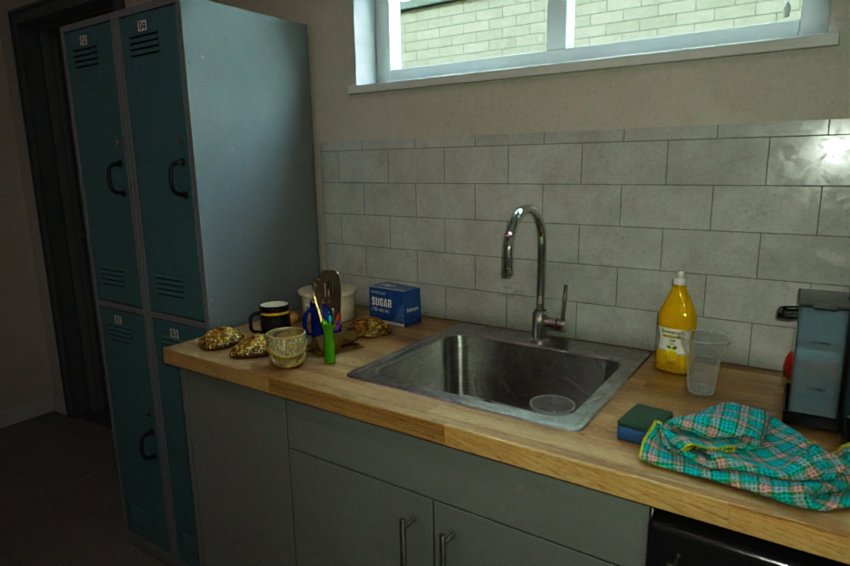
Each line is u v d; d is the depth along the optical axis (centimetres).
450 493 112.7
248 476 148.4
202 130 158.5
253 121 172.1
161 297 177.5
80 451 291.2
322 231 199.5
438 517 115.5
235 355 143.4
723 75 126.0
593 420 106.3
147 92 163.7
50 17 274.7
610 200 143.1
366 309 189.6
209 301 165.6
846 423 94.2
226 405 148.4
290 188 186.5
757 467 84.4
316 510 135.9
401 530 115.6
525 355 150.4
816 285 122.5
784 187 122.7
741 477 83.4
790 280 125.0
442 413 110.3
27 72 293.2
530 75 147.7
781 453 90.0
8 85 306.1
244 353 142.9
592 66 138.9
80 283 323.3
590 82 141.7
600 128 142.3
